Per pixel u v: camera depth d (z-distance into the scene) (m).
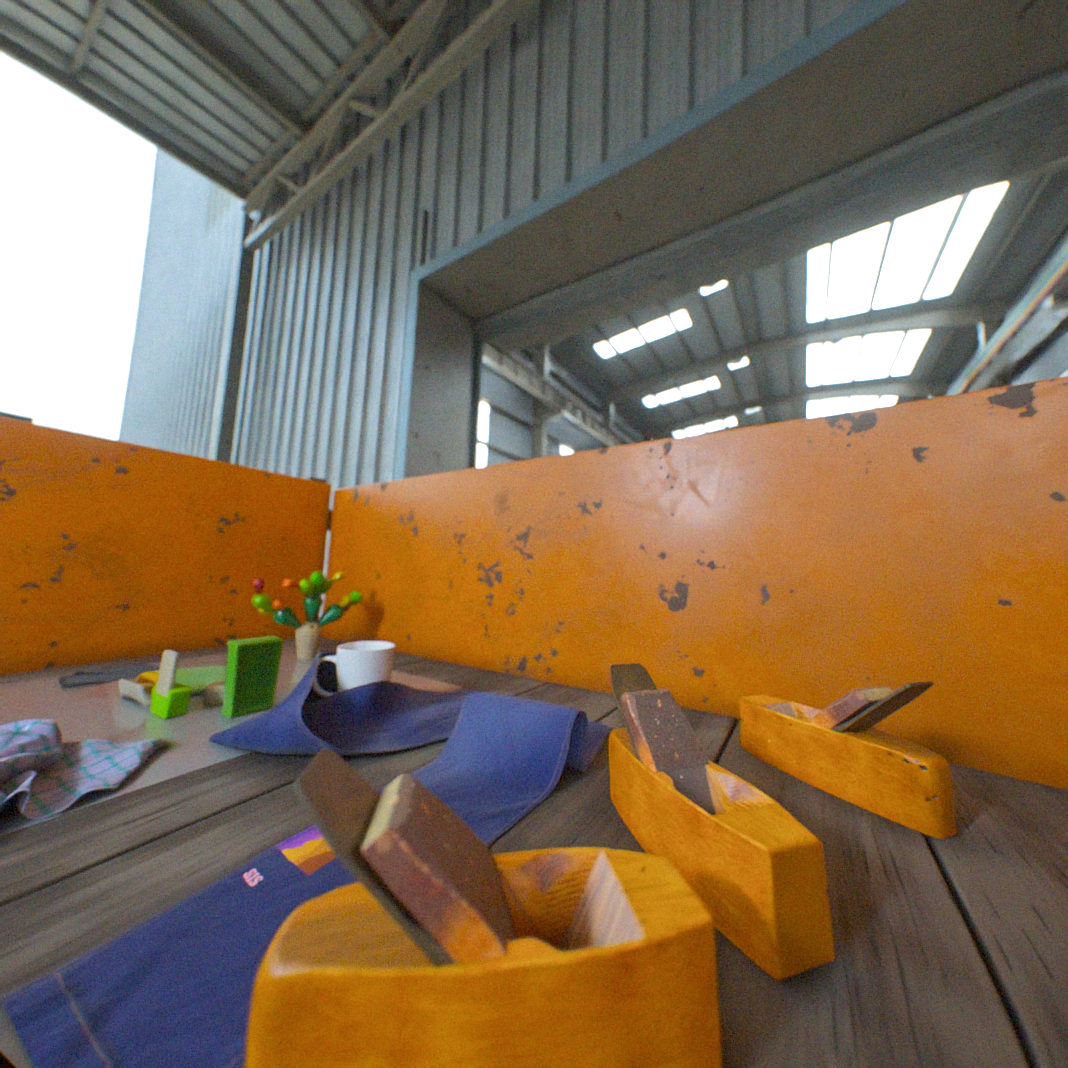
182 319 5.288
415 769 0.478
